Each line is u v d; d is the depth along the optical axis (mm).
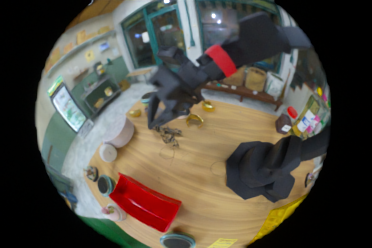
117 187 184
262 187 143
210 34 8163
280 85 916
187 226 113
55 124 638
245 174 166
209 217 130
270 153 142
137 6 826
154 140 344
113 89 2576
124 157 299
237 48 93
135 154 307
